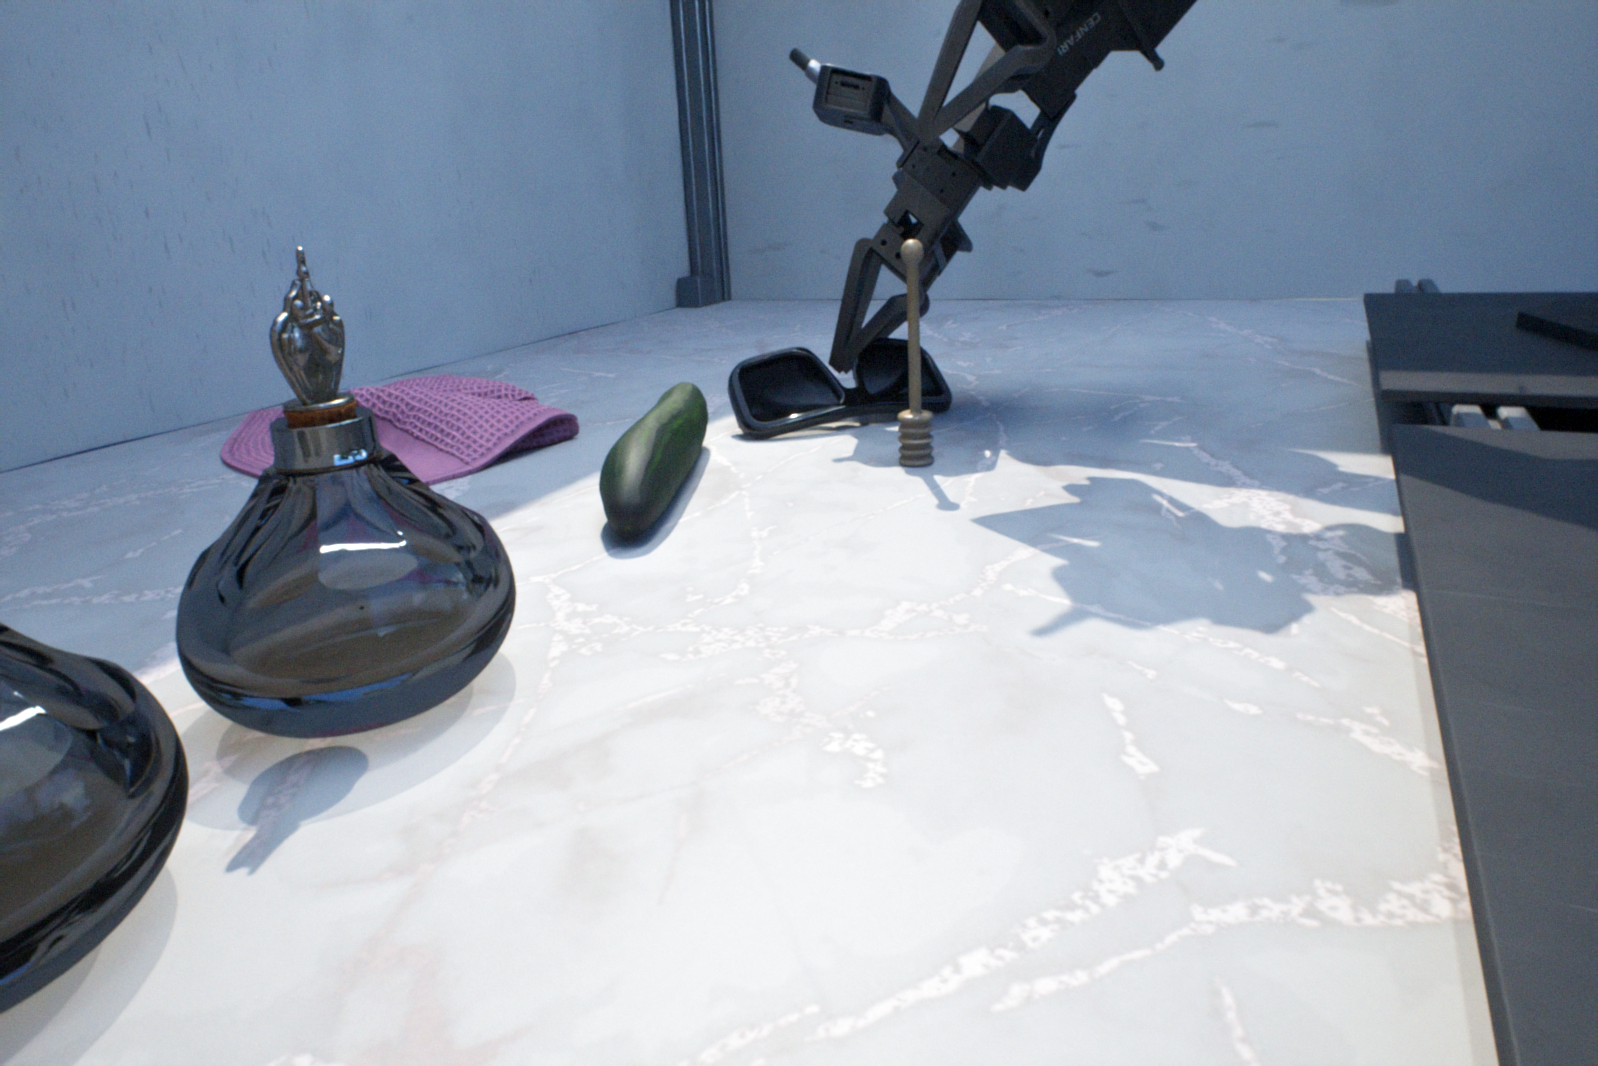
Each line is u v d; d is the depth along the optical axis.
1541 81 0.931
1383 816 0.241
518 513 0.516
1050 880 0.227
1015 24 0.532
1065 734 0.284
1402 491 0.346
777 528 0.469
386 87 0.923
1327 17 1.001
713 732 0.297
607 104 1.198
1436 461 0.373
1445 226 0.998
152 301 0.753
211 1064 0.192
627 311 1.265
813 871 0.235
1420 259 1.015
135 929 0.230
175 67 0.754
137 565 0.475
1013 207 1.195
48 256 0.694
